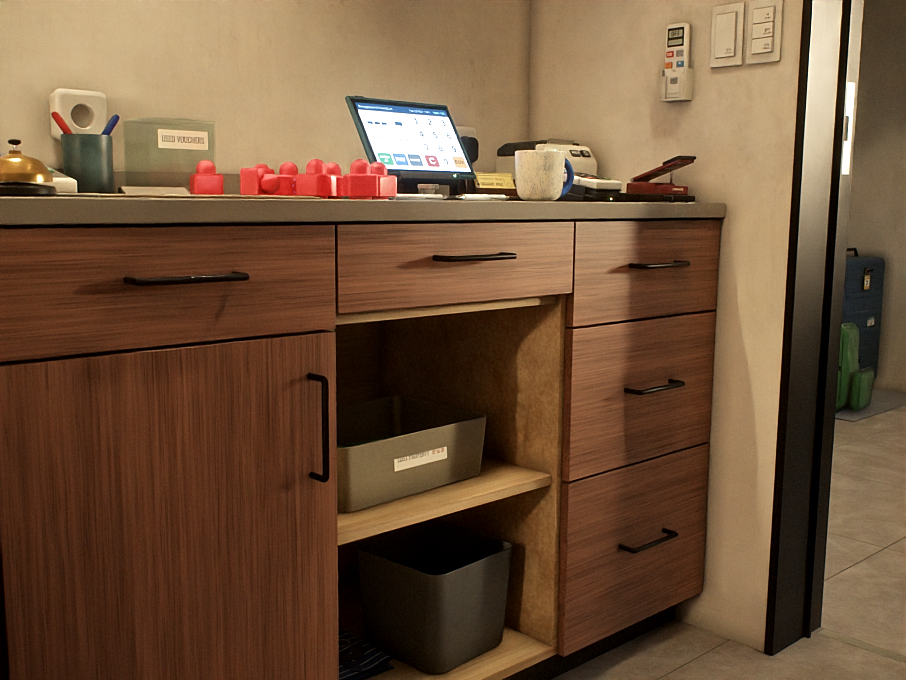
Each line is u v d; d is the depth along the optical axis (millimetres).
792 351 1880
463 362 1883
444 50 2124
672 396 1914
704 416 2002
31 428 1069
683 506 1987
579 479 1752
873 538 2669
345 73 1954
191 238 1173
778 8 1824
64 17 1569
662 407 1895
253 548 1286
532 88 2311
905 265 4648
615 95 2132
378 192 1538
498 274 1541
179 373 1183
